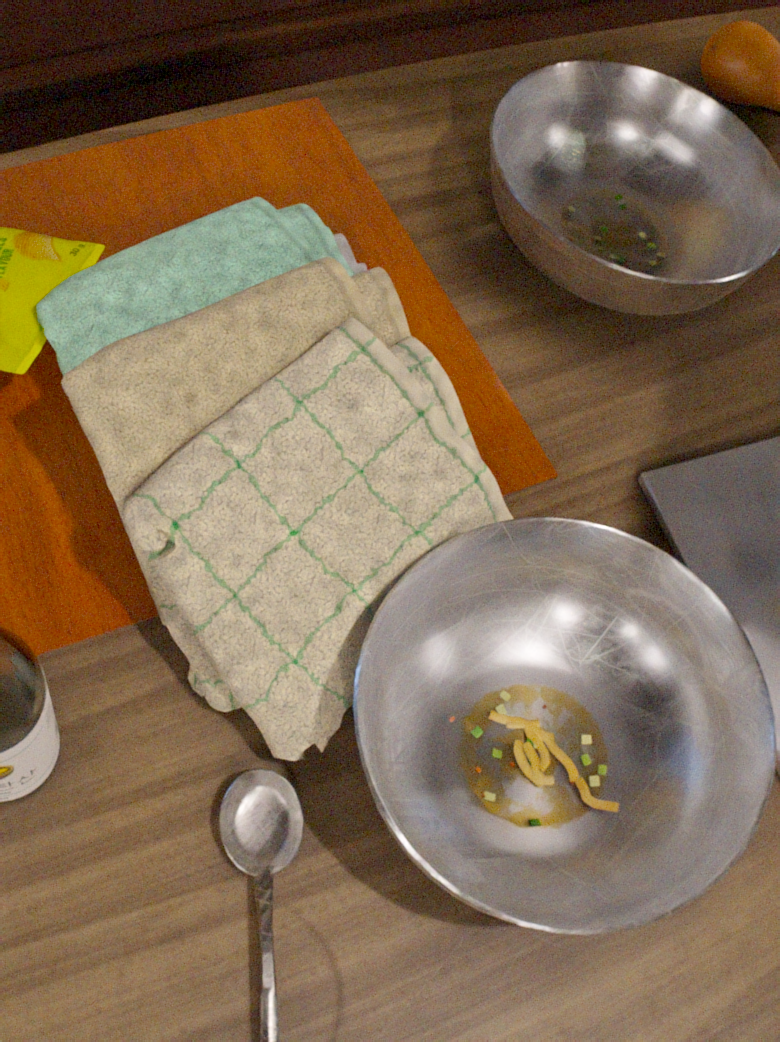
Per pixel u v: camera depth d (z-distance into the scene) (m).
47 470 0.633
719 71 0.812
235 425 0.537
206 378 0.559
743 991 0.502
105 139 0.777
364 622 0.543
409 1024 0.492
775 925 0.521
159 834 0.534
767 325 0.728
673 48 0.882
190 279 0.629
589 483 0.653
